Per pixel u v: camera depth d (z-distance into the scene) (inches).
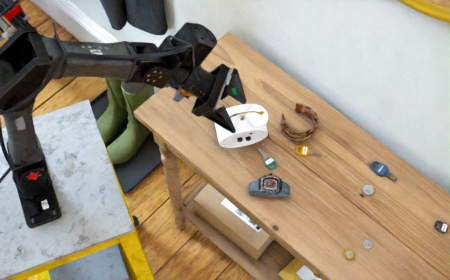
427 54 43.69
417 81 46.55
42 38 37.41
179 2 66.07
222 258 80.71
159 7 67.12
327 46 51.96
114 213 49.54
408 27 43.20
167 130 54.29
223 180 51.92
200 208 72.53
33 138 43.18
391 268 48.26
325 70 54.72
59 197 50.16
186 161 57.77
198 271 79.77
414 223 50.23
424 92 46.84
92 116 54.15
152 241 81.71
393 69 47.67
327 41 51.46
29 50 38.18
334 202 51.07
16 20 78.70
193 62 43.47
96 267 66.99
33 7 102.04
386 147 53.81
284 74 57.58
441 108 46.67
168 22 71.60
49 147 52.50
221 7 60.33
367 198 51.30
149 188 85.64
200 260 80.53
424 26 41.98
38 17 100.95
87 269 66.85
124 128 90.22
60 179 50.98
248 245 70.00
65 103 92.50
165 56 43.69
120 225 49.03
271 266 72.25
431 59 43.74
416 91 47.46
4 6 77.23
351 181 52.08
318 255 48.72
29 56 38.33
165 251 81.05
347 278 47.80
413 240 49.48
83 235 48.54
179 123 54.67
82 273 66.61
